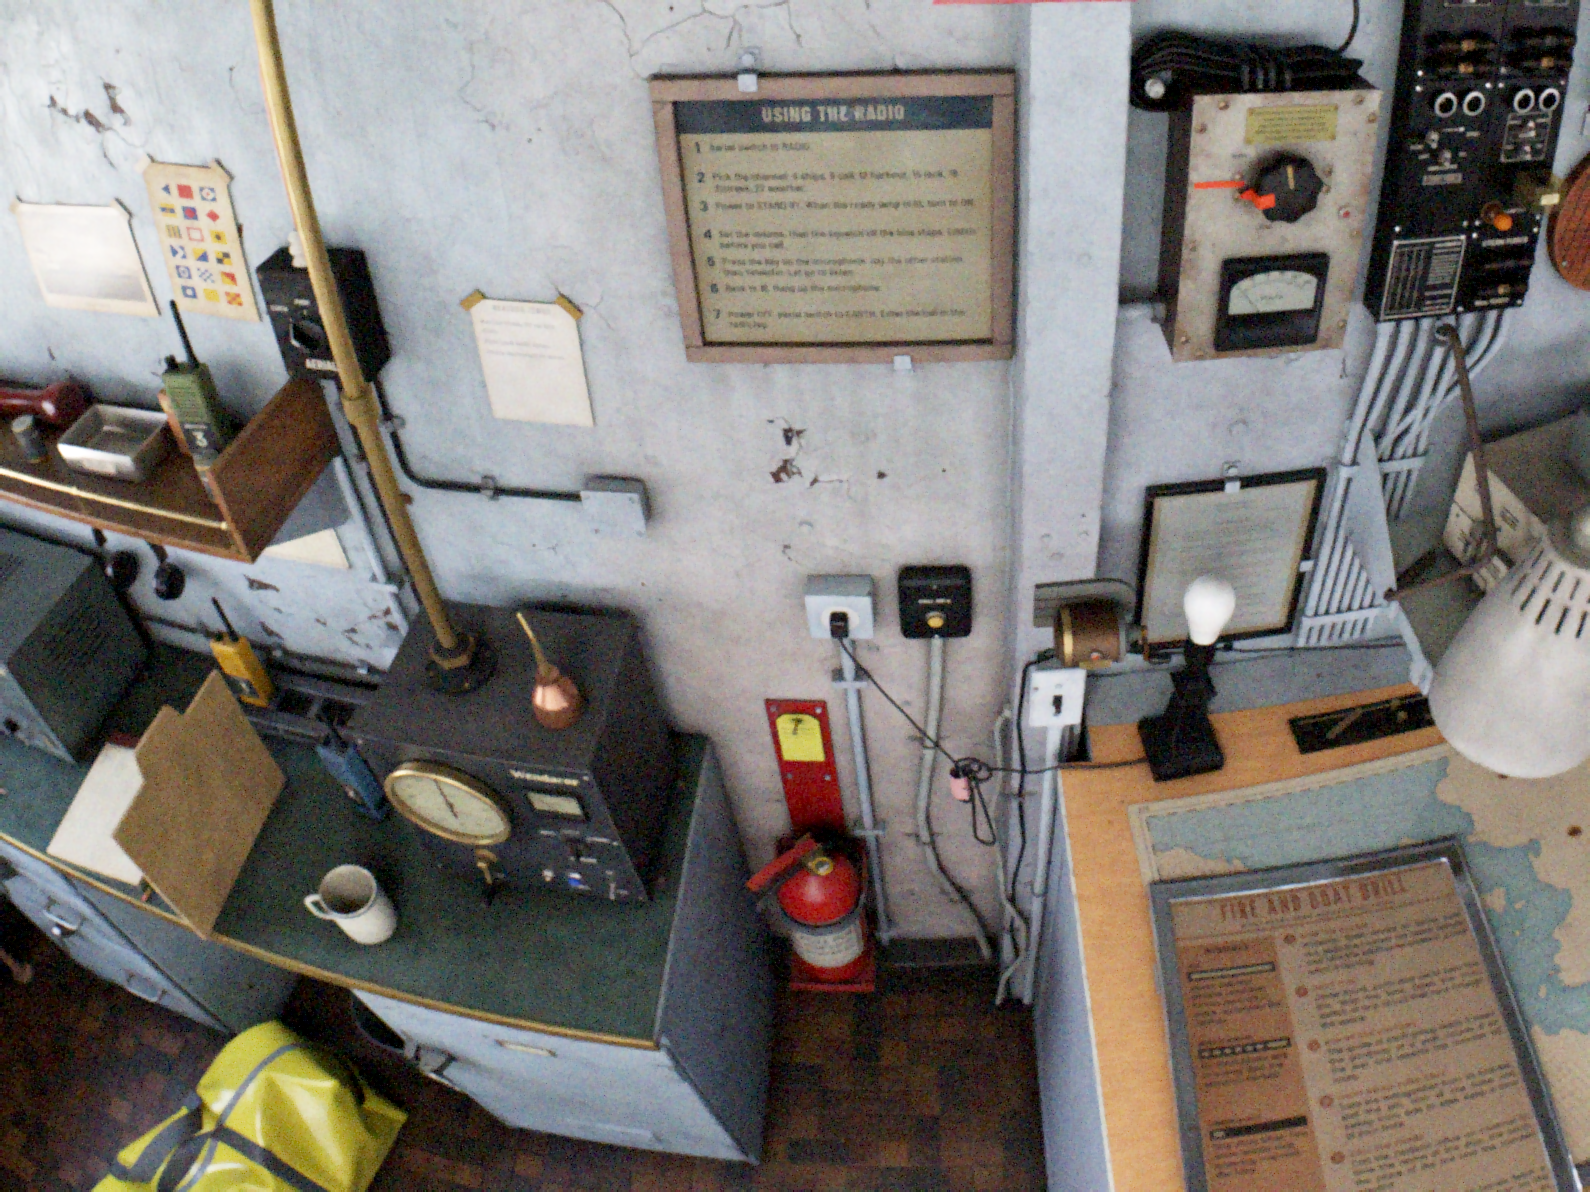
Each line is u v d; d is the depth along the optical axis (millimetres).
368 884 885
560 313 1032
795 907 1186
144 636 1232
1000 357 1041
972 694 1230
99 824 843
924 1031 1338
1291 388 1089
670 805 1124
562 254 1015
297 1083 835
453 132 973
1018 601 1049
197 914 753
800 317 1035
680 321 1041
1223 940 812
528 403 1067
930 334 1045
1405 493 1129
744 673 1210
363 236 1006
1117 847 954
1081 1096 789
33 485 881
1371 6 960
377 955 812
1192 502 1127
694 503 1116
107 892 758
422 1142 944
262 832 944
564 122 973
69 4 918
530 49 950
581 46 951
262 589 1178
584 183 992
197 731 895
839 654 1199
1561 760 600
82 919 829
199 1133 664
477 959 843
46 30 925
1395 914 805
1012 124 965
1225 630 1201
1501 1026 632
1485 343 1063
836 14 949
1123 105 876
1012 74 951
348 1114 848
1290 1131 573
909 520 1128
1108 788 1040
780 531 1130
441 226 1004
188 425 947
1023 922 1262
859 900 1246
